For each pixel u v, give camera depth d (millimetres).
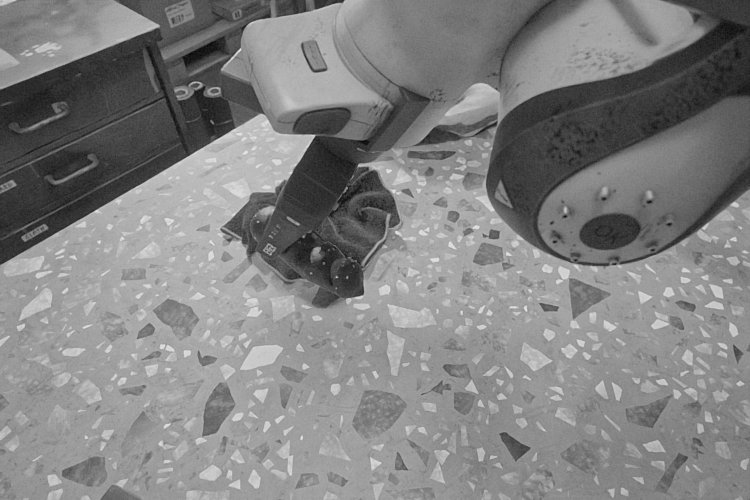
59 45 1033
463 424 534
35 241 1150
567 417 537
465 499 487
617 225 213
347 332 609
